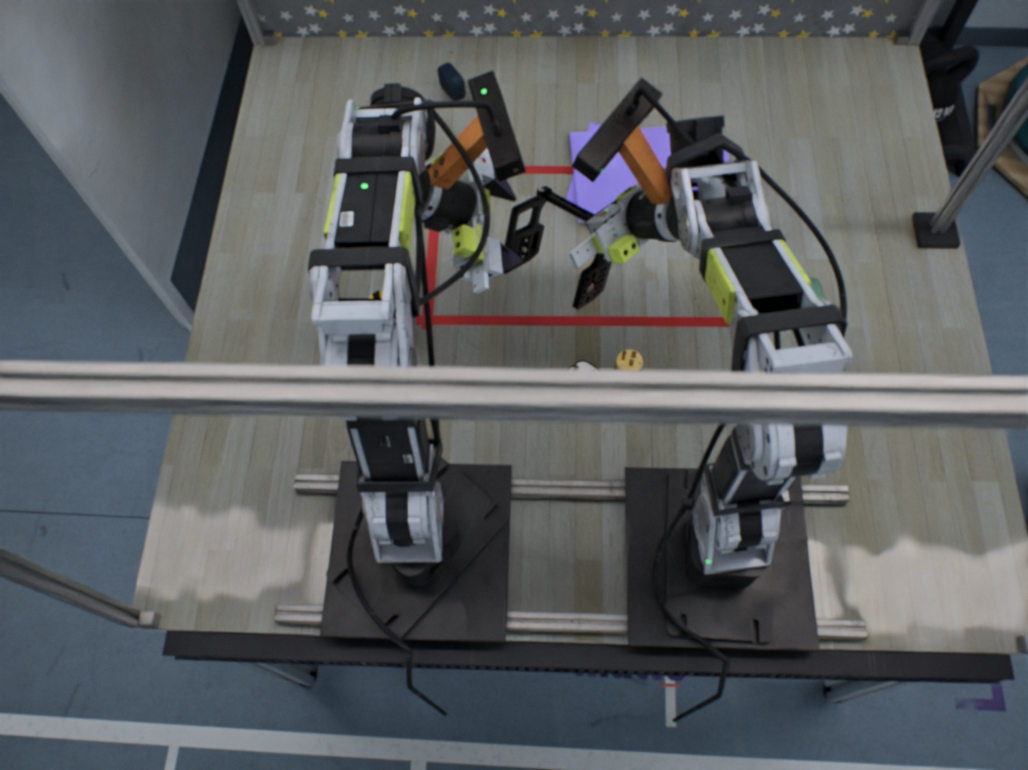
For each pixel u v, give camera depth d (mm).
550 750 1721
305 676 1708
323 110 1450
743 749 1710
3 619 1865
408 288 767
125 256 2257
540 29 1491
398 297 748
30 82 1438
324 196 1374
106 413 2067
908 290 1268
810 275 1284
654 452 1174
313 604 1102
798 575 1071
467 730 1742
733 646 1038
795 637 1040
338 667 1802
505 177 902
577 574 1107
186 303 2076
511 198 1108
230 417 1216
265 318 1283
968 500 1131
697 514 996
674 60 1472
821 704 1741
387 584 1073
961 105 2316
